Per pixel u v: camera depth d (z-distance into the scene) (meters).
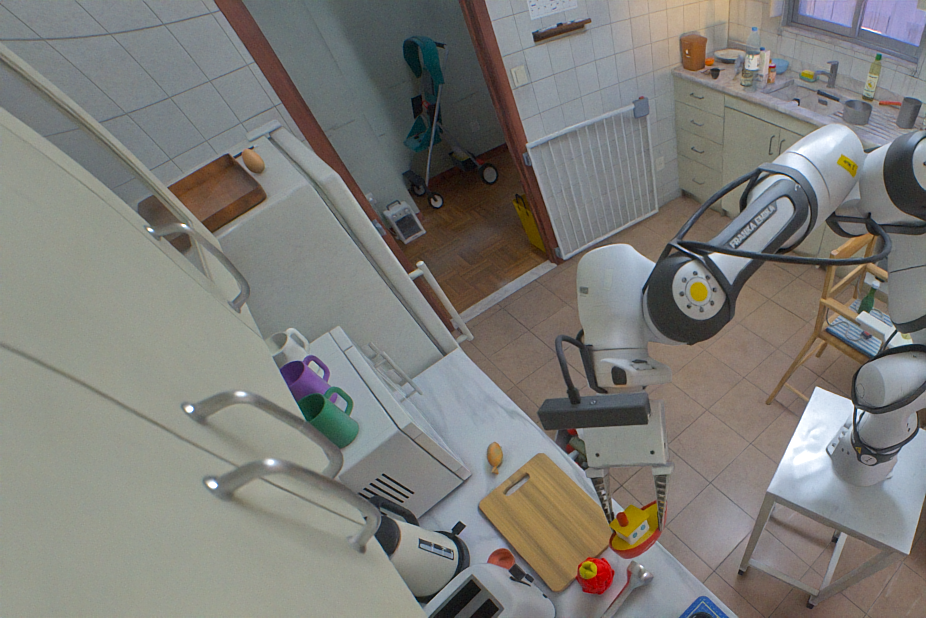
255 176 0.751
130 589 0.123
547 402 0.436
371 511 0.321
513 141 2.024
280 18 1.691
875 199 0.534
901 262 0.611
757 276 2.718
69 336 0.169
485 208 3.110
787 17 2.204
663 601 0.894
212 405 0.247
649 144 2.538
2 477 0.104
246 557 0.202
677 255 0.414
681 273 0.407
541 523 0.954
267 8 1.629
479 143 3.353
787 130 2.190
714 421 2.182
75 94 0.870
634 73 2.221
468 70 2.897
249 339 0.455
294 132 1.325
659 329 0.454
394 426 0.774
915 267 0.616
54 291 0.178
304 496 0.315
